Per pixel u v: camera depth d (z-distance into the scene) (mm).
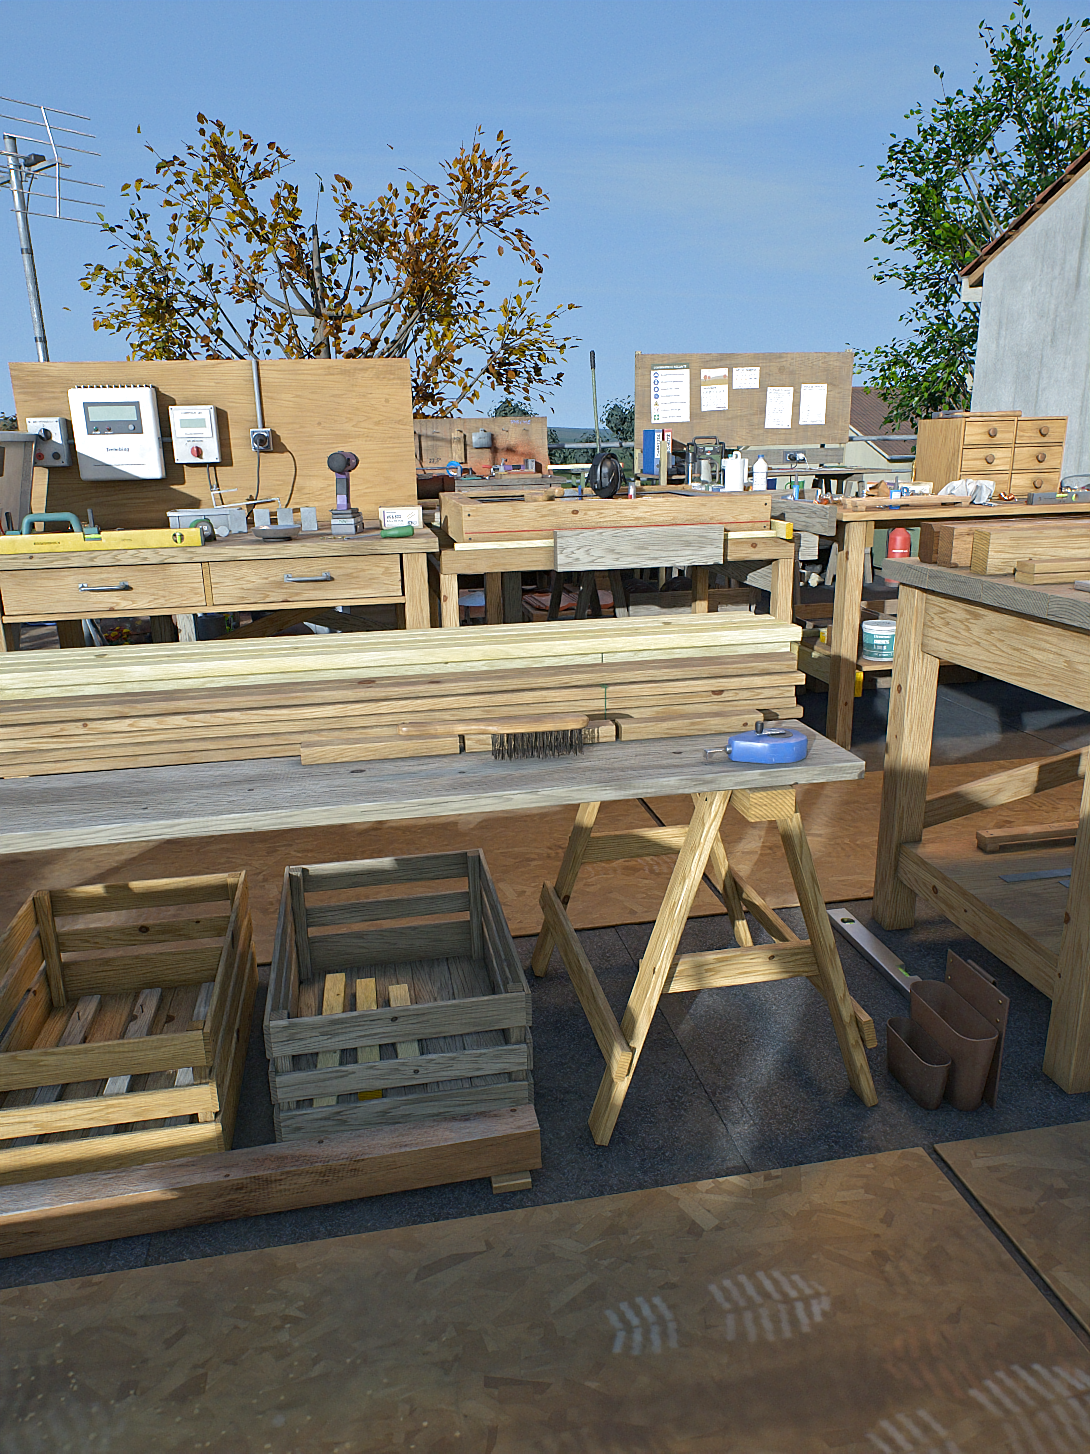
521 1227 1440
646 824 2921
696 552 3012
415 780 1416
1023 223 7952
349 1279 1357
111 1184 1444
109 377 3363
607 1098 1606
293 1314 1305
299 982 2105
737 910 2165
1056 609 1603
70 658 1767
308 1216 1483
